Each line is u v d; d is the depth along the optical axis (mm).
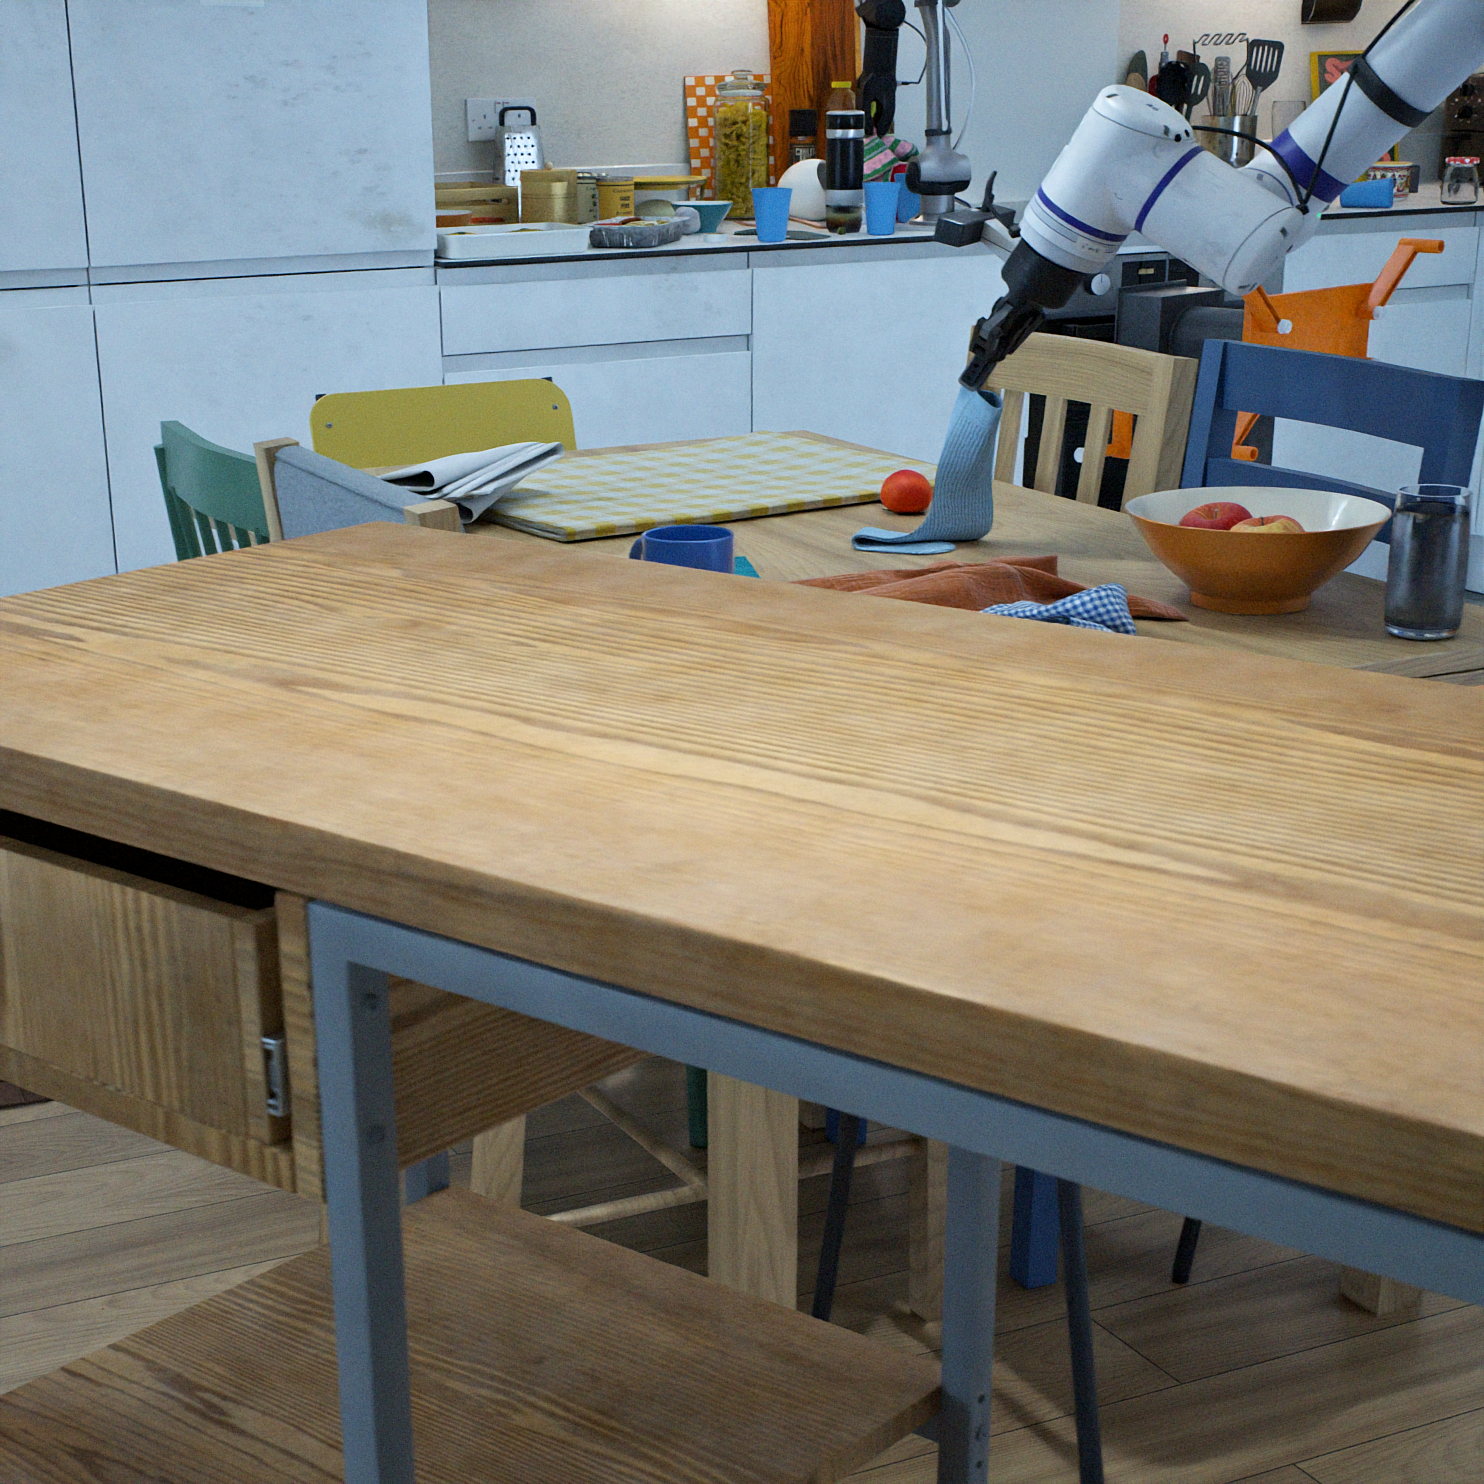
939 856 993
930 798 1067
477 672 1287
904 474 2858
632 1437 1504
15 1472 1478
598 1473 1468
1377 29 5876
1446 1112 756
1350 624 2329
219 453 2597
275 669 1299
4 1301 2628
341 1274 1117
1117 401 3016
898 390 4886
